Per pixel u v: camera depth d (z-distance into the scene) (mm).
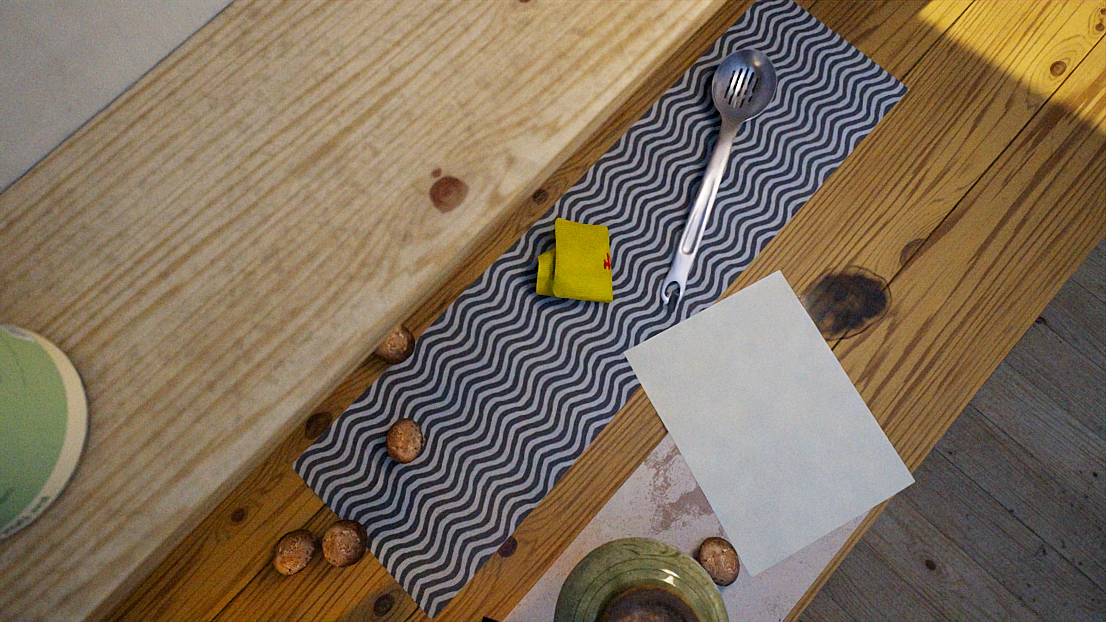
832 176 912
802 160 916
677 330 860
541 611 784
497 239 893
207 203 390
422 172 394
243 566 800
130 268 381
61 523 350
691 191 905
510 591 793
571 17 417
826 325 865
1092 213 898
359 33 415
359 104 404
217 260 382
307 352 370
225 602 791
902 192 906
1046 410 1729
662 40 414
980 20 966
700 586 564
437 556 801
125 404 364
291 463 827
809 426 831
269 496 818
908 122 930
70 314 375
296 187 392
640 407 842
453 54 412
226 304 376
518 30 415
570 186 910
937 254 886
